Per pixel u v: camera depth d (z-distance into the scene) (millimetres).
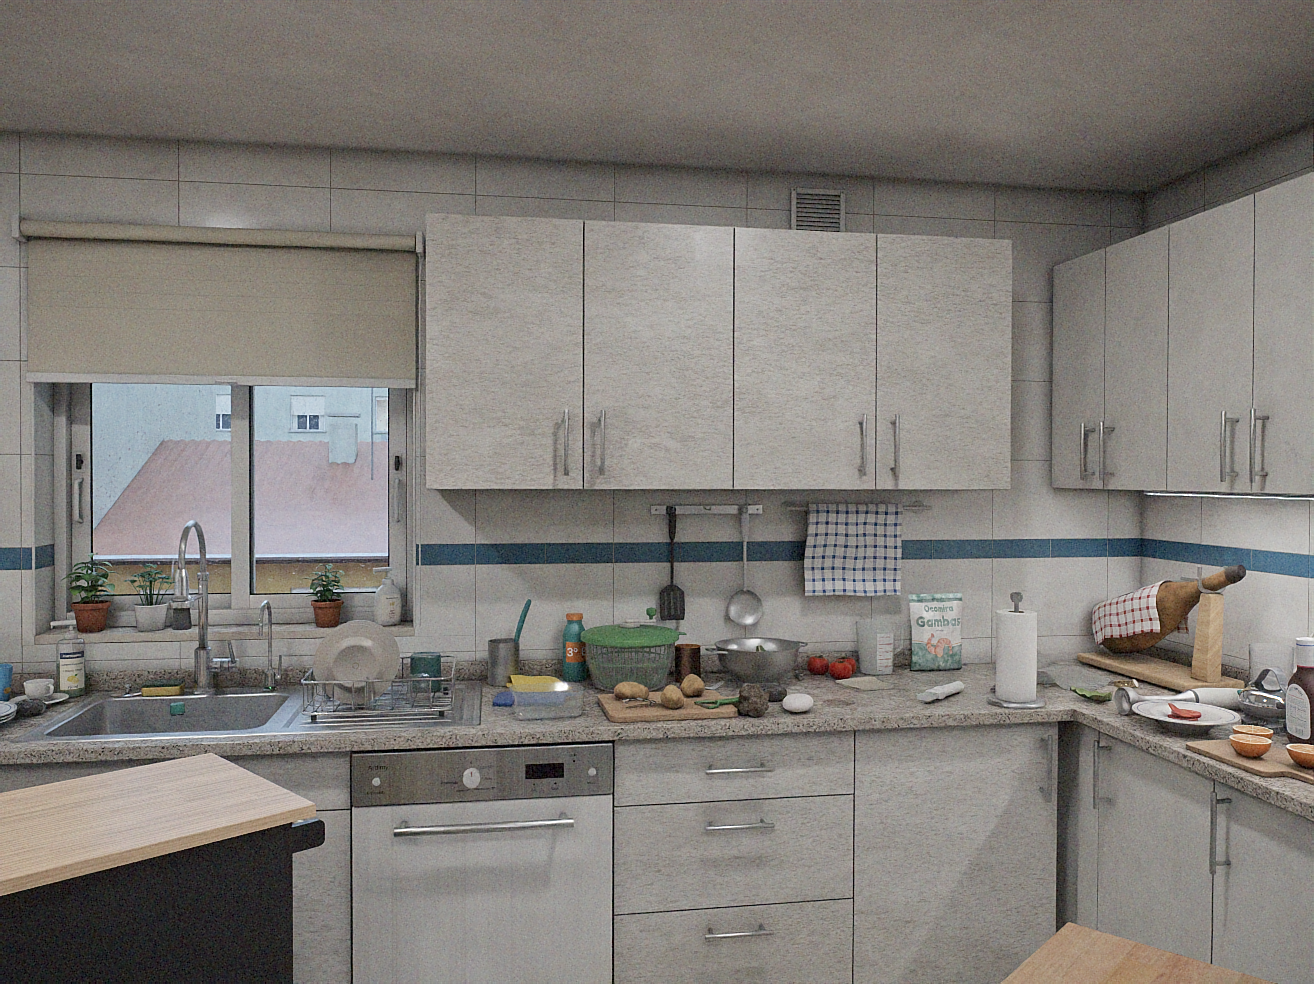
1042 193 3171
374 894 2278
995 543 3161
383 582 2895
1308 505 2579
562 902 2351
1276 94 2382
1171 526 3101
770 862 2450
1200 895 2140
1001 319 2800
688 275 2648
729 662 2741
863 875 2491
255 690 2708
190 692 2680
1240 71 2248
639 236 2625
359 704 2487
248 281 2759
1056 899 2722
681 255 2644
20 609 2688
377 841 2278
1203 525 2961
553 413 2594
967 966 2541
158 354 2719
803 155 2861
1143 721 2408
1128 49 2135
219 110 2515
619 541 2959
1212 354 2459
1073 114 2524
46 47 2140
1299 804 1827
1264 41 2091
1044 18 1992
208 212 2754
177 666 2757
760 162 2927
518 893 2333
